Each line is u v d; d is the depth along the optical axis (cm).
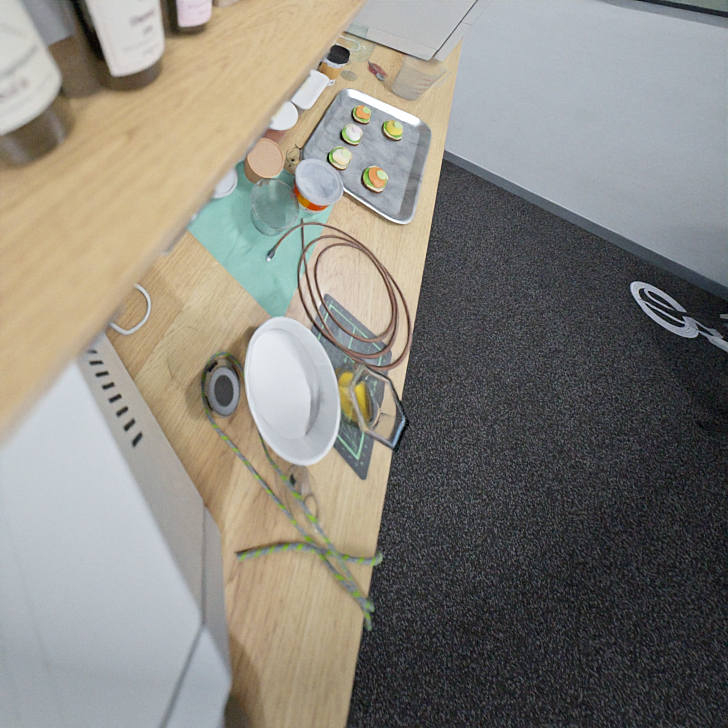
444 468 89.0
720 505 84.1
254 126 21.4
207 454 40.7
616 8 101.5
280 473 34.1
